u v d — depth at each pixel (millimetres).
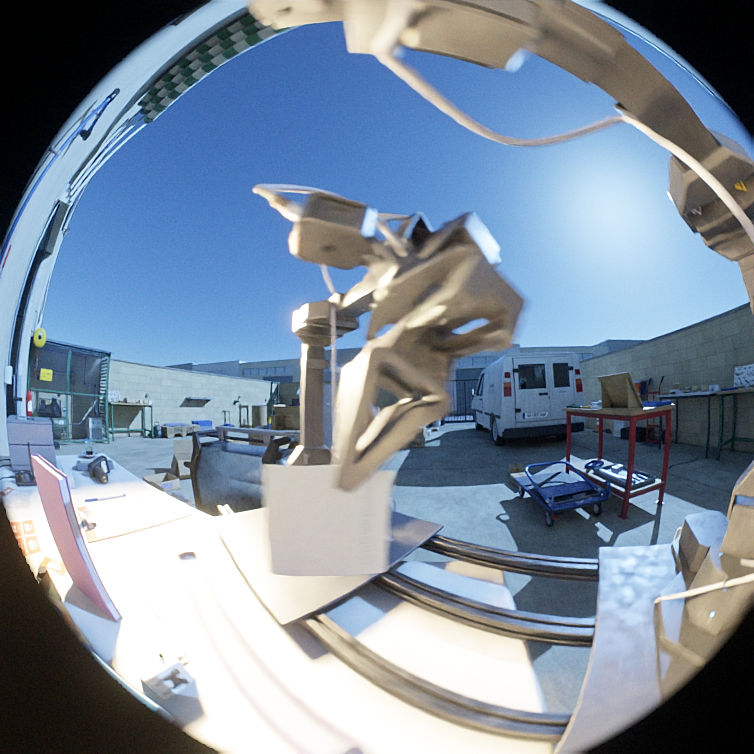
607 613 133
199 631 125
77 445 1756
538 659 417
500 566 329
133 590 117
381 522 132
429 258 167
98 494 297
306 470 122
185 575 72
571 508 1399
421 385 131
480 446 4996
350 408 123
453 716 64
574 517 1521
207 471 1003
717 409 1613
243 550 317
